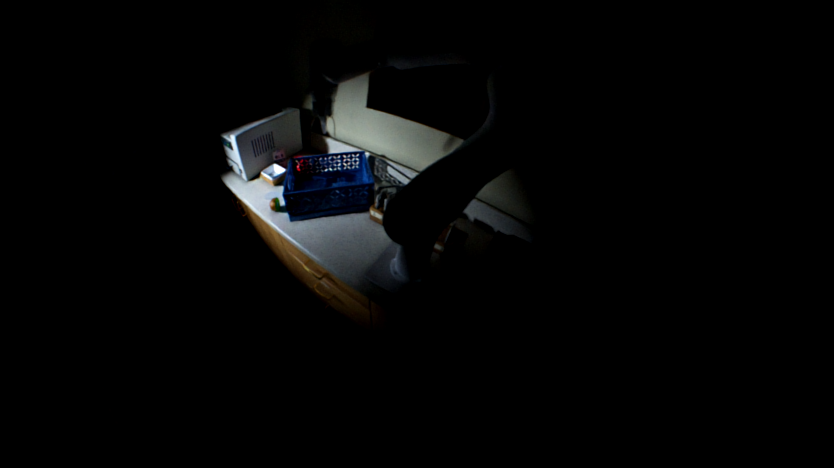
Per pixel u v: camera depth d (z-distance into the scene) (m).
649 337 0.527
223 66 0.926
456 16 0.198
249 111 0.807
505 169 0.323
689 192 0.249
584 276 0.802
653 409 0.303
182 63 0.793
